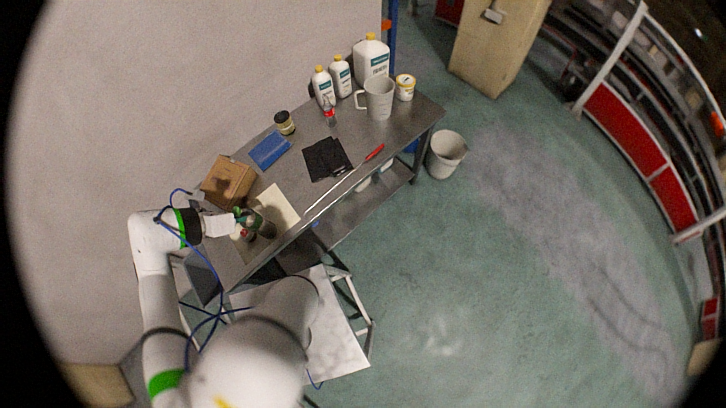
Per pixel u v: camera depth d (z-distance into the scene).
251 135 0.996
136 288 0.715
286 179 0.860
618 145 2.002
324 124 0.999
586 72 2.215
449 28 3.241
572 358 0.971
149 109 0.481
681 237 1.036
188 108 0.632
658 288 1.017
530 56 3.031
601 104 1.979
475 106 2.264
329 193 0.835
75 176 0.239
